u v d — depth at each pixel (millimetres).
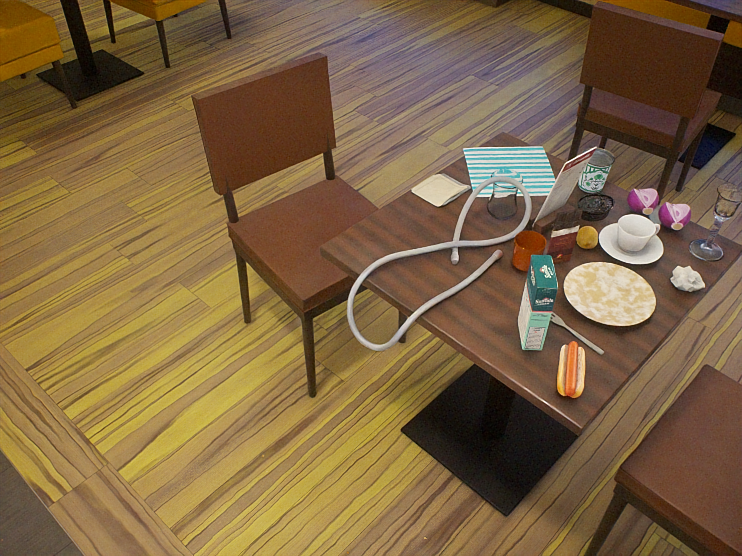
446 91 3622
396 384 2245
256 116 1982
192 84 3645
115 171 3076
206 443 2079
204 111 1877
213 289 2550
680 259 1582
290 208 2159
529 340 1359
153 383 2237
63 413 2151
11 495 1950
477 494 1969
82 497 1949
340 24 4193
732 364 2321
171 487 1974
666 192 3008
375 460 2044
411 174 3084
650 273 1547
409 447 2077
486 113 3466
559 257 1554
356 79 3703
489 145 1911
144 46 3954
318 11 4325
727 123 3423
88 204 2904
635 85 2423
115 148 3206
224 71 3752
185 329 2406
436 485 1987
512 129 3362
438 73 3761
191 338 2377
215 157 1963
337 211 2151
